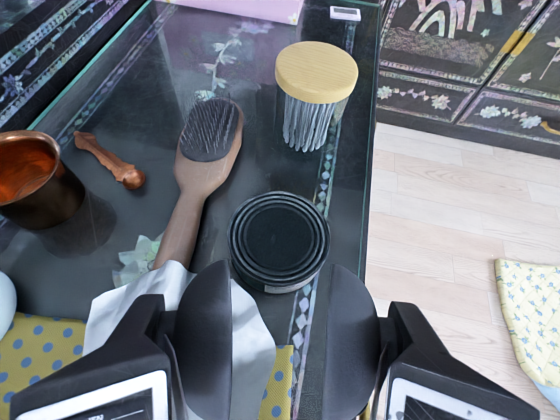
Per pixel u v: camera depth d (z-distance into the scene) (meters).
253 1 0.438
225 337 0.060
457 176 1.255
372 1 0.935
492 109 1.165
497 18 0.904
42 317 0.220
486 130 1.254
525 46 0.953
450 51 1.014
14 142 0.244
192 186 0.269
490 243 1.099
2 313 0.206
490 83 1.079
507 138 1.312
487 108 1.166
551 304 0.982
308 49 0.262
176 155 0.293
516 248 1.097
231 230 0.236
